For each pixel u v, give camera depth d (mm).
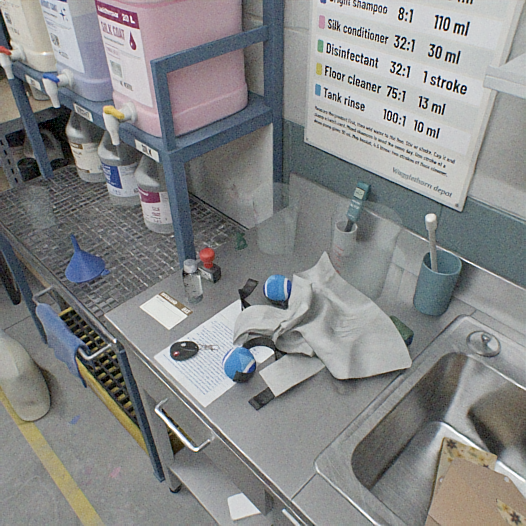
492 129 917
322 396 958
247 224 1581
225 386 978
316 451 875
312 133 1243
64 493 1714
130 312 1133
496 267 1051
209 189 1648
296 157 1341
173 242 1550
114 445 1844
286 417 926
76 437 1871
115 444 1847
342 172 1244
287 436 897
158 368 1015
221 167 1534
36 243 1620
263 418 925
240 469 955
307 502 809
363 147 1147
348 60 1064
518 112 870
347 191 1262
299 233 1339
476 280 1083
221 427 913
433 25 897
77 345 1311
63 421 1922
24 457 1815
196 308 1138
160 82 997
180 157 1111
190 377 996
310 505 806
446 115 961
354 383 979
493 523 915
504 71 662
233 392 968
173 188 1145
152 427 1440
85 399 1994
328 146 1225
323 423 915
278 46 1160
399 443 1076
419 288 1088
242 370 949
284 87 1250
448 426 1158
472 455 1064
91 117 1279
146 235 1641
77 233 1593
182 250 1270
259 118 1234
